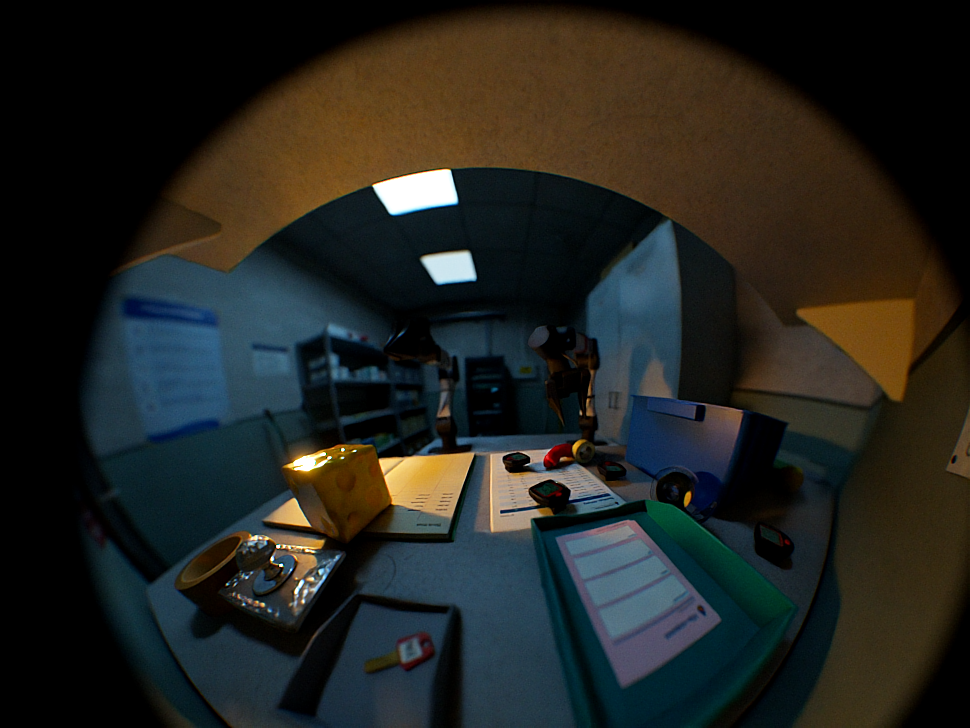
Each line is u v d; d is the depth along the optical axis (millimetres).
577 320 2315
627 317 715
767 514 156
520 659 74
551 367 395
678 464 251
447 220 675
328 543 134
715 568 101
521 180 412
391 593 106
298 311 553
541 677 63
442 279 1502
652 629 78
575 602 112
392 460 393
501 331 2620
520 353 2822
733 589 78
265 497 495
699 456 208
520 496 276
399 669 51
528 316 2576
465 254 1143
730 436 156
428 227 694
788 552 72
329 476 116
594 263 1311
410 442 2387
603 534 182
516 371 2840
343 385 1160
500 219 755
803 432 269
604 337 975
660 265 405
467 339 2579
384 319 1764
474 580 136
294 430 771
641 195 59
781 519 135
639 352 705
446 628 78
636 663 59
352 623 67
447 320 2345
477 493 283
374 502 181
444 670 56
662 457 288
